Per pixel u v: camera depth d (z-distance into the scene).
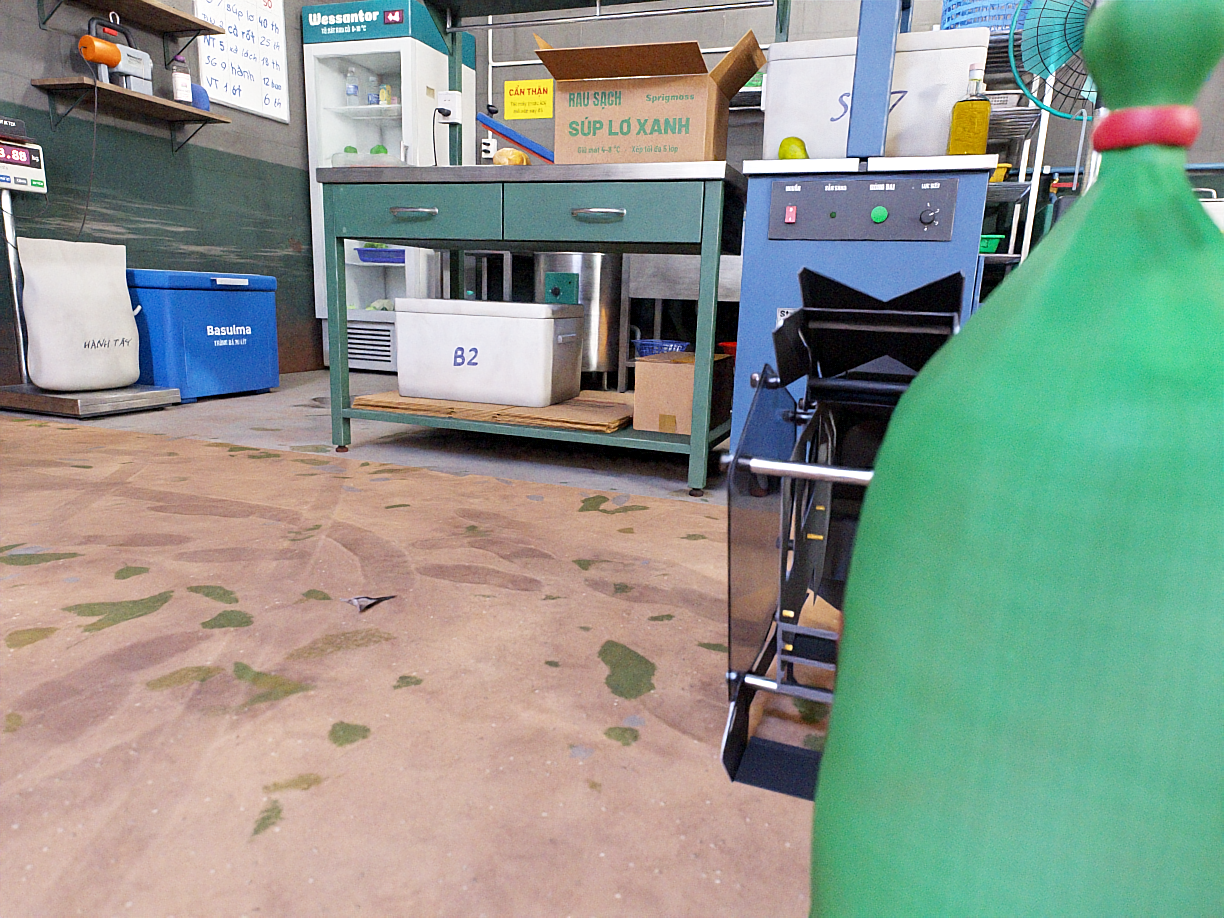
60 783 0.822
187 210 3.764
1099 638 0.310
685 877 0.719
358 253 4.387
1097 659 0.312
